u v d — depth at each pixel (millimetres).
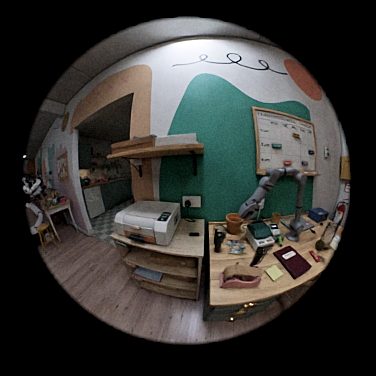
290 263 265
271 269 291
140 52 636
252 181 731
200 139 749
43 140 1565
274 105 574
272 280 236
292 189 665
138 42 489
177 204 771
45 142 1482
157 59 645
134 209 671
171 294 609
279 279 225
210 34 446
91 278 576
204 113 707
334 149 433
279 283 206
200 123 727
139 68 693
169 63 645
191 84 671
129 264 588
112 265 885
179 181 829
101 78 776
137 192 915
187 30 406
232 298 222
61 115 985
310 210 562
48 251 518
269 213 741
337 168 451
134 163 862
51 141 1296
